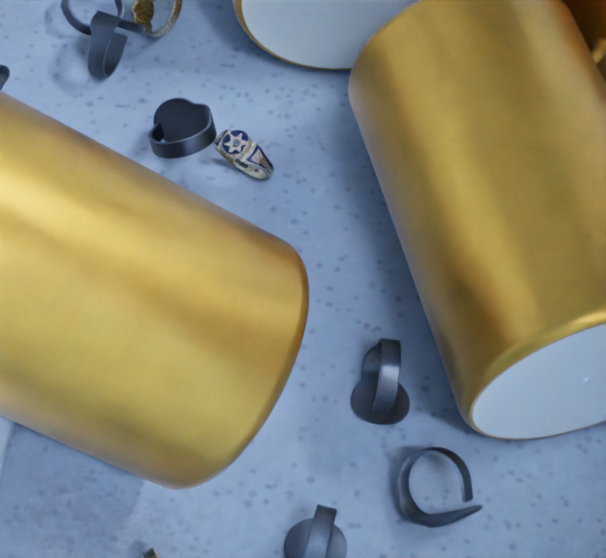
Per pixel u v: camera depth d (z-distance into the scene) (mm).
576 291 324
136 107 430
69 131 319
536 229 334
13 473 367
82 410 314
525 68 356
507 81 354
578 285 324
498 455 373
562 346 327
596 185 338
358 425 377
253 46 444
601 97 361
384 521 363
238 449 323
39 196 299
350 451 373
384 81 375
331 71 440
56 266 299
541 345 324
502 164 344
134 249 307
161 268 309
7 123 303
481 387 337
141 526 360
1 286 295
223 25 449
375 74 379
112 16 425
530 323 326
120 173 316
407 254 371
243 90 435
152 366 309
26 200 297
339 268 402
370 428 376
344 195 415
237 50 443
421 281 362
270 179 418
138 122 427
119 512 362
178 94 433
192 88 435
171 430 318
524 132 346
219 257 318
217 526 361
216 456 324
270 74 439
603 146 347
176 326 309
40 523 360
